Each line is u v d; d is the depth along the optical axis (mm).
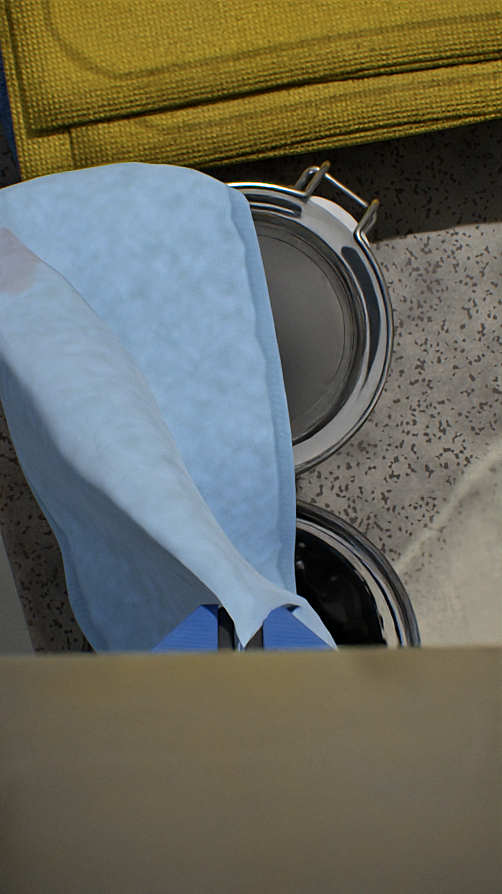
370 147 413
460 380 417
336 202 412
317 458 326
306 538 348
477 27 363
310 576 347
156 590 307
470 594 417
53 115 358
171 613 306
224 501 322
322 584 348
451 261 416
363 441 414
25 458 336
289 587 342
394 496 415
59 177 327
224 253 319
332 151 412
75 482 217
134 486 196
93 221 320
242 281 320
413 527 416
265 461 320
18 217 318
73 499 319
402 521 415
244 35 361
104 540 322
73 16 359
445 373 416
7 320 263
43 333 254
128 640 321
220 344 320
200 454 318
